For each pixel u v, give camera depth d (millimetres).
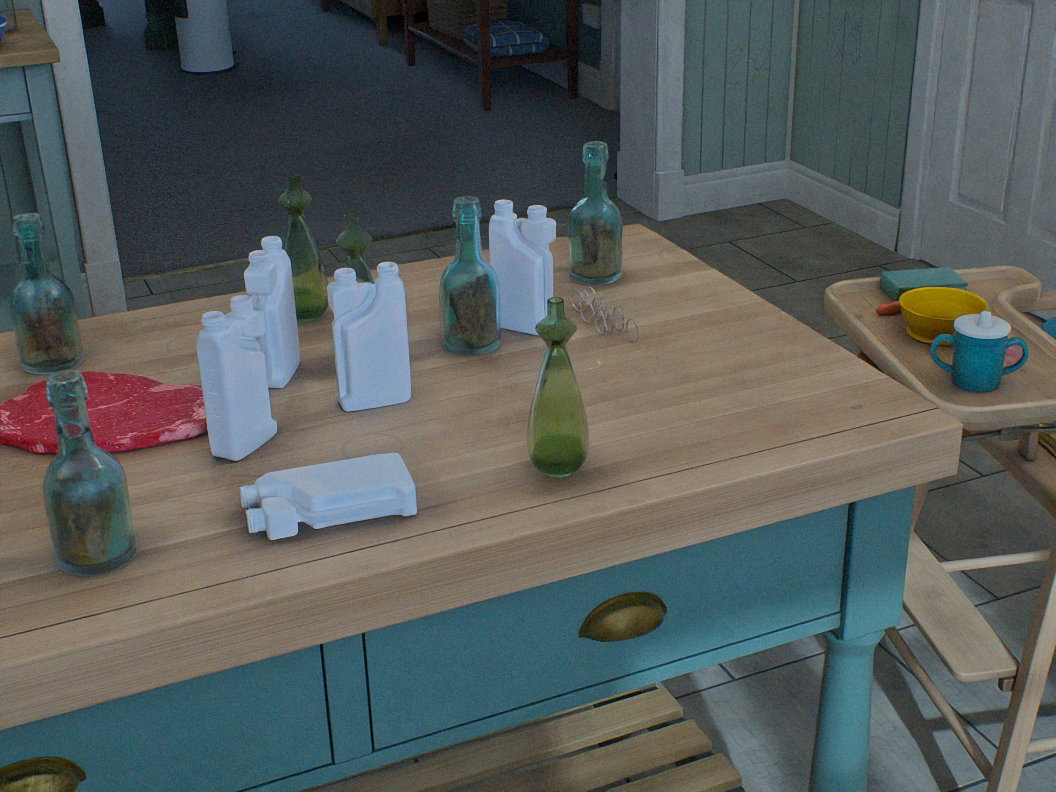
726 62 4829
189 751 1349
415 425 1577
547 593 1452
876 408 1589
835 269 4490
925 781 2372
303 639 1310
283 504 1361
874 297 2283
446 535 1367
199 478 1479
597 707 2235
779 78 4939
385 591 1326
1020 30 3945
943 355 2078
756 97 4931
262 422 1533
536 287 1764
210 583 1301
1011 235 4129
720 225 4888
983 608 2814
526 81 6802
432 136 5974
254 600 1275
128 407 1595
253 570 1319
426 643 1414
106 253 4214
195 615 1256
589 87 6437
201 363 1467
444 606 1361
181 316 1876
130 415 1577
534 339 1782
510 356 1738
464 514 1401
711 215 4985
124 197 5315
